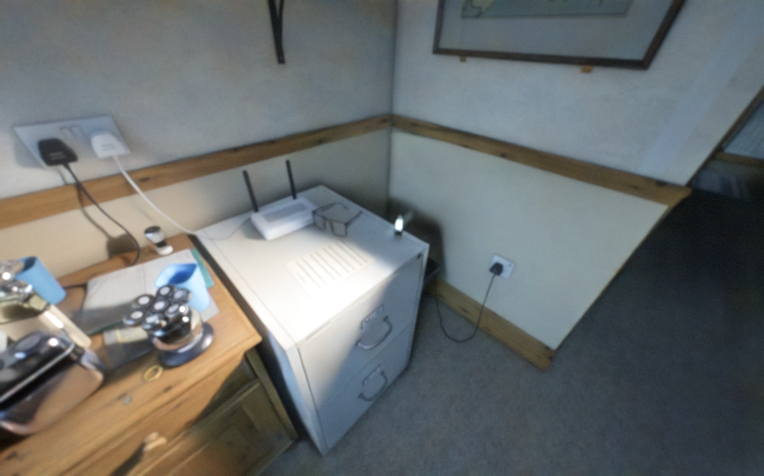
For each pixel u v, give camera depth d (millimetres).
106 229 675
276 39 755
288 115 879
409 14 973
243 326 542
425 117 1106
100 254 688
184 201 772
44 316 430
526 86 815
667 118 643
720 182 2919
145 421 455
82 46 526
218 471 666
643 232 764
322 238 797
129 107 609
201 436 564
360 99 1057
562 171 834
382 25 981
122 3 538
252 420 676
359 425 1024
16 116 507
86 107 564
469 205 1133
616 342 1335
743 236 2109
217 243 766
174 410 484
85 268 660
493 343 1314
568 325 1046
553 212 911
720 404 1117
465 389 1138
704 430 1040
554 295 1035
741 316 1483
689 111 615
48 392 373
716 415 1083
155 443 457
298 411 886
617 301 1547
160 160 692
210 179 795
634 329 1398
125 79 586
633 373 1212
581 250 899
